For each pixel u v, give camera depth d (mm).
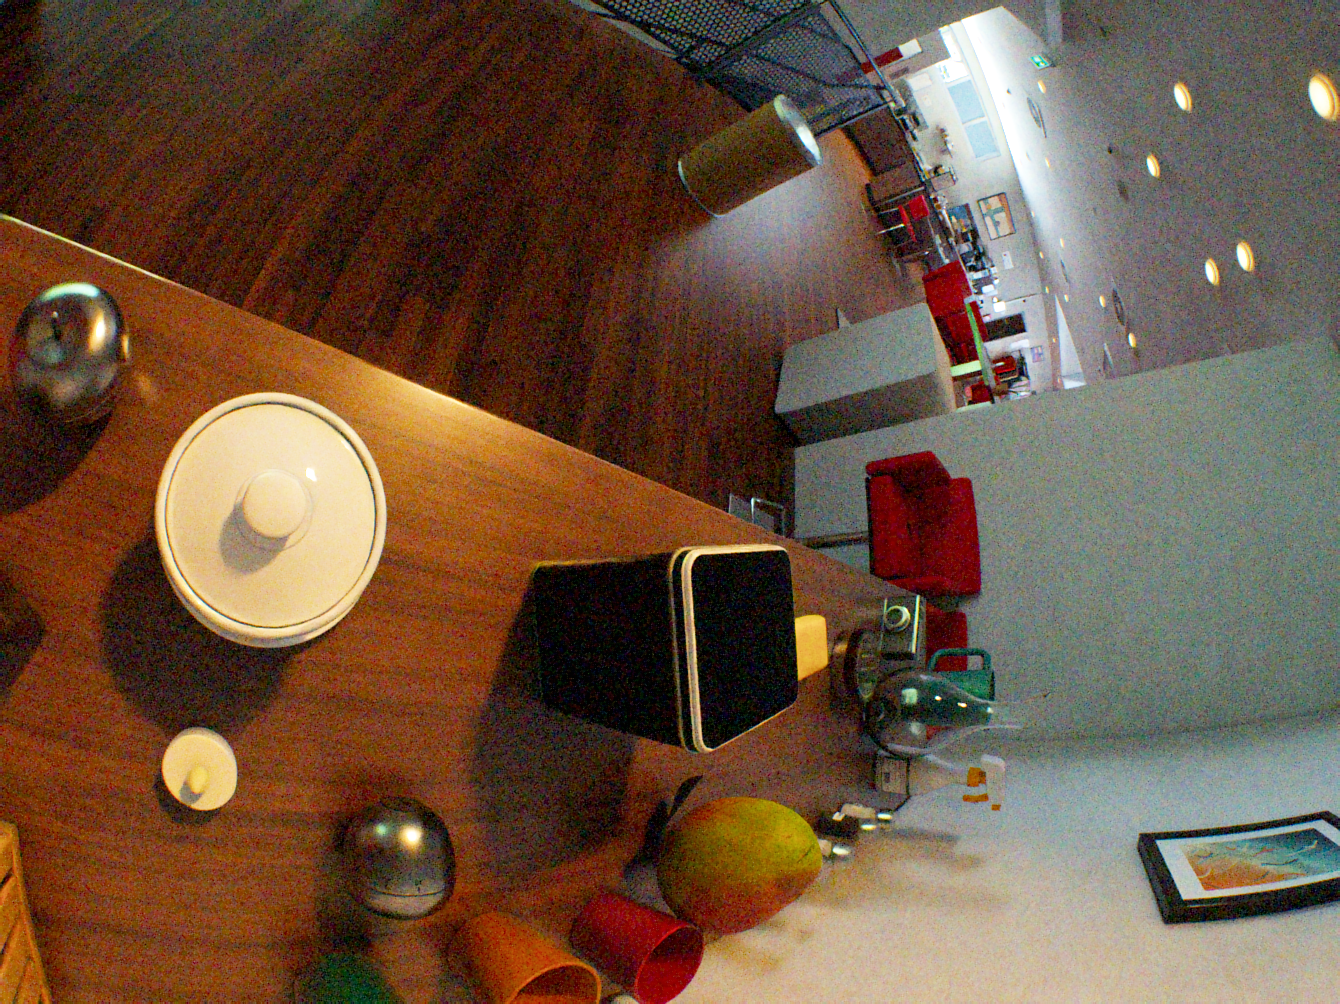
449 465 272
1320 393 697
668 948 325
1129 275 3025
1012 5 2124
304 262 893
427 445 263
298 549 143
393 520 242
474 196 1283
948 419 1887
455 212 1229
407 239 1110
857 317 4016
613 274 1713
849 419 2290
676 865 279
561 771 293
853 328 2364
